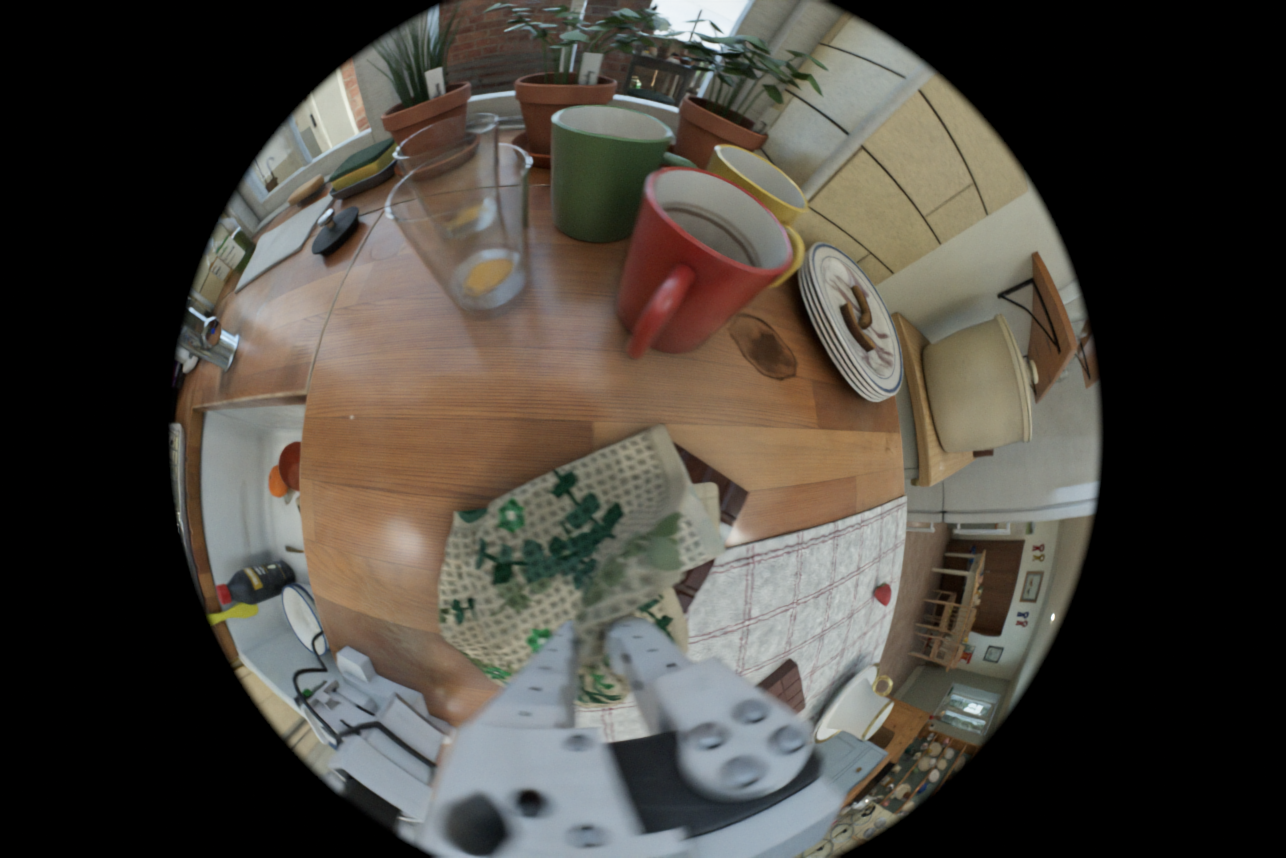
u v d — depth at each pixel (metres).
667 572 0.081
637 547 0.088
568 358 0.166
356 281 0.128
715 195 0.117
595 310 0.176
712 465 0.179
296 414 0.168
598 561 0.124
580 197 0.138
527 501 0.128
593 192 0.134
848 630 0.190
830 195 0.162
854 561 0.201
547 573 0.124
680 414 0.179
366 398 0.126
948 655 0.974
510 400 0.153
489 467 0.144
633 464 0.146
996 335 0.144
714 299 0.116
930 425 0.296
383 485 0.123
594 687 0.079
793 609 0.175
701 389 0.186
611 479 0.145
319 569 0.091
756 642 0.163
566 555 0.130
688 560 0.137
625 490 0.143
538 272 0.170
